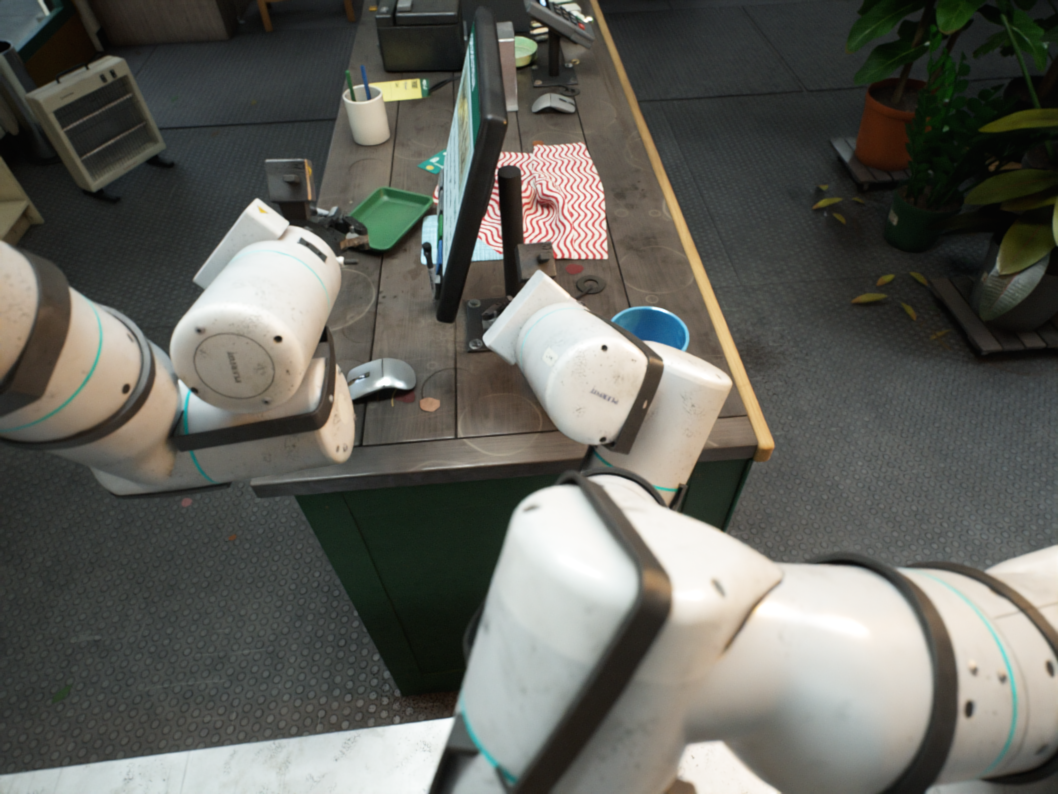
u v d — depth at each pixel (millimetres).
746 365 2237
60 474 1994
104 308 484
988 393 2136
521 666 250
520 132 1468
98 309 454
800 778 283
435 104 1563
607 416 567
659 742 248
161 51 4033
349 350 1026
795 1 4397
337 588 1737
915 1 2486
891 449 1997
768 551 1784
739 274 2554
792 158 3105
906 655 287
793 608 283
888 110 2671
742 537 1812
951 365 2219
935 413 2086
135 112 3015
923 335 2315
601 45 1768
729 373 979
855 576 324
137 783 730
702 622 239
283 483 869
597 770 245
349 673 1594
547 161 1373
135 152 3020
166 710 1548
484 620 279
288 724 1522
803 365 2232
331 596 1722
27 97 2625
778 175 3011
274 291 529
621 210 1262
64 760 1485
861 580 320
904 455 1982
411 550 1051
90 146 2880
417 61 1653
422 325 1061
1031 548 1777
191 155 3223
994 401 2113
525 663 249
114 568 1788
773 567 301
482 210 726
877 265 2573
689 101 3502
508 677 254
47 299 389
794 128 3290
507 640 256
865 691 272
